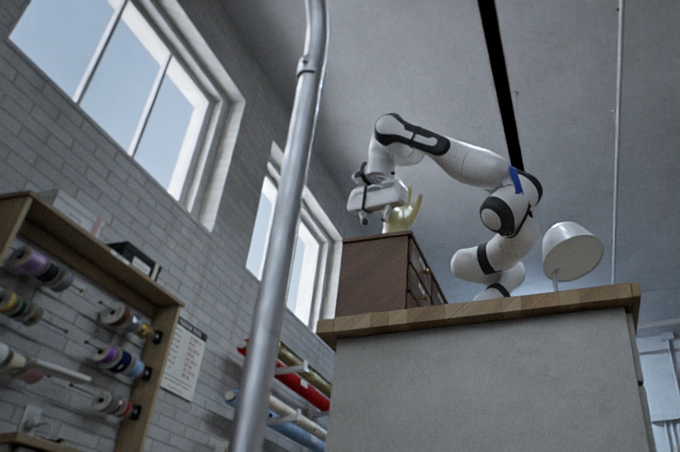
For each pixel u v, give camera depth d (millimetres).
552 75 4698
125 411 2572
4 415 2136
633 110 5085
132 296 2814
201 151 3841
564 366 1297
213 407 3364
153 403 2706
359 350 1385
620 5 3881
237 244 3818
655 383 8952
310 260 5629
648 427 1227
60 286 2323
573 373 1286
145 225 2985
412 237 1565
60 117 2539
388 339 1390
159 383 2761
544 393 1271
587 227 6585
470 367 1325
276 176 4773
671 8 4241
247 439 547
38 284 2337
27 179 2344
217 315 3508
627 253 7120
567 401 1255
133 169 2946
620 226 6610
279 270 645
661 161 5690
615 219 5993
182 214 3291
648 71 4725
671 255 7227
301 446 4361
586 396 1255
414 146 1580
